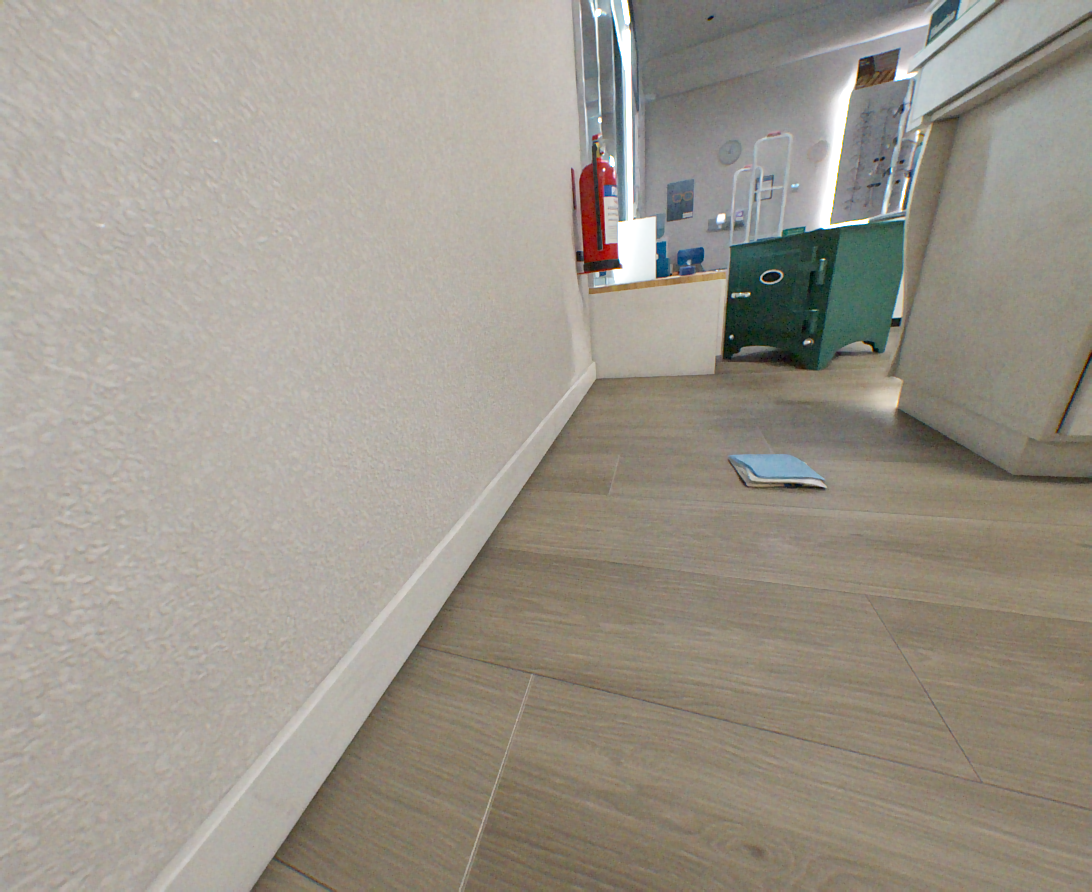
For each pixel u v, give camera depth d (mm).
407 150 542
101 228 250
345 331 442
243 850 327
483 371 778
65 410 236
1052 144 698
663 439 1145
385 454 508
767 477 836
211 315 311
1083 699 396
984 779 347
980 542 614
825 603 541
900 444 946
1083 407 664
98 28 247
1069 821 316
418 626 558
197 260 301
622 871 319
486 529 769
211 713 316
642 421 1309
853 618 514
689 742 401
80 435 242
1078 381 681
